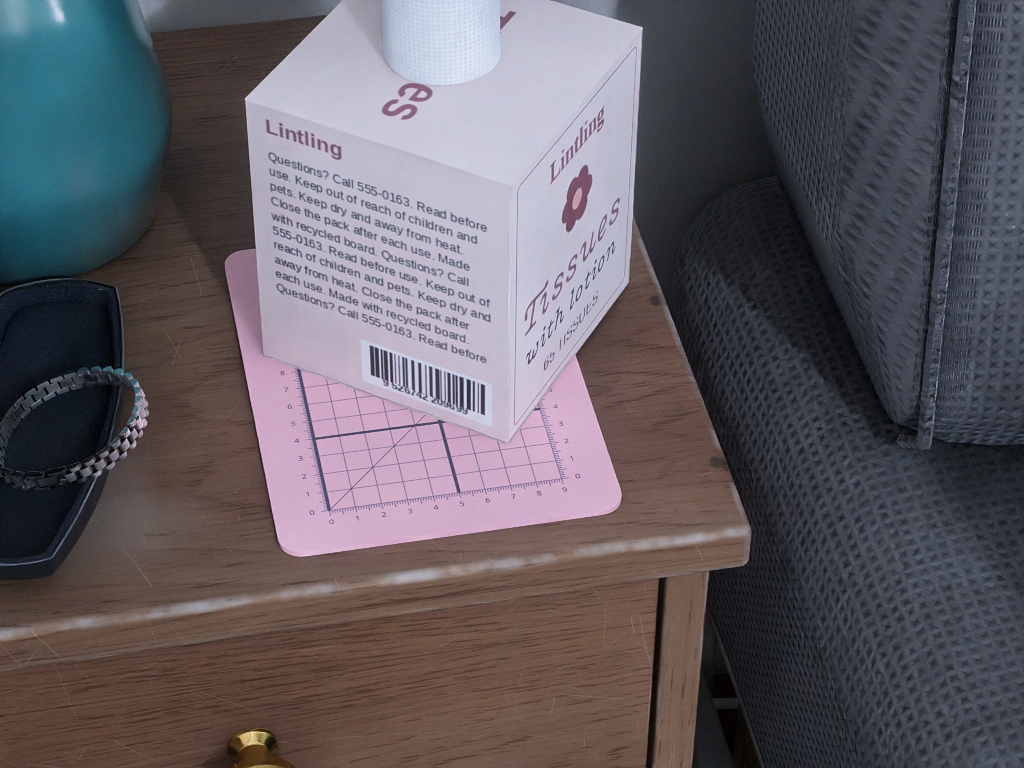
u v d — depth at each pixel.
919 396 1.138
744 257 1.301
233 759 1.036
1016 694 1.079
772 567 1.220
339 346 1.033
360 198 0.976
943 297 1.102
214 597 0.965
